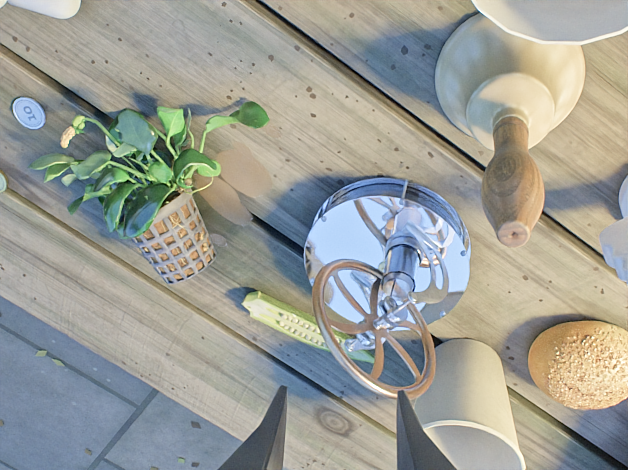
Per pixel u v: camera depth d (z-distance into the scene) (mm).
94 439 1967
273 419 250
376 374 373
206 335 562
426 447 236
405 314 390
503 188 273
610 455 557
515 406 534
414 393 381
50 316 588
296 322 515
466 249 458
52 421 1960
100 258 537
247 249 501
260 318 521
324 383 564
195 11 408
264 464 226
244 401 598
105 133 469
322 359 549
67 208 514
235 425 619
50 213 521
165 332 570
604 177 414
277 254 498
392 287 408
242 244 499
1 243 550
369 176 447
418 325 427
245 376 580
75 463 2057
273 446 237
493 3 284
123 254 529
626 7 276
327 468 627
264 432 242
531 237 448
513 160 286
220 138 454
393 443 589
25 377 1870
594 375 455
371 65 404
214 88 434
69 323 588
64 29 432
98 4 418
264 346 554
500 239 266
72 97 464
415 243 432
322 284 386
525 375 515
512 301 479
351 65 407
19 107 470
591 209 427
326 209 449
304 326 515
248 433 622
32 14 431
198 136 456
